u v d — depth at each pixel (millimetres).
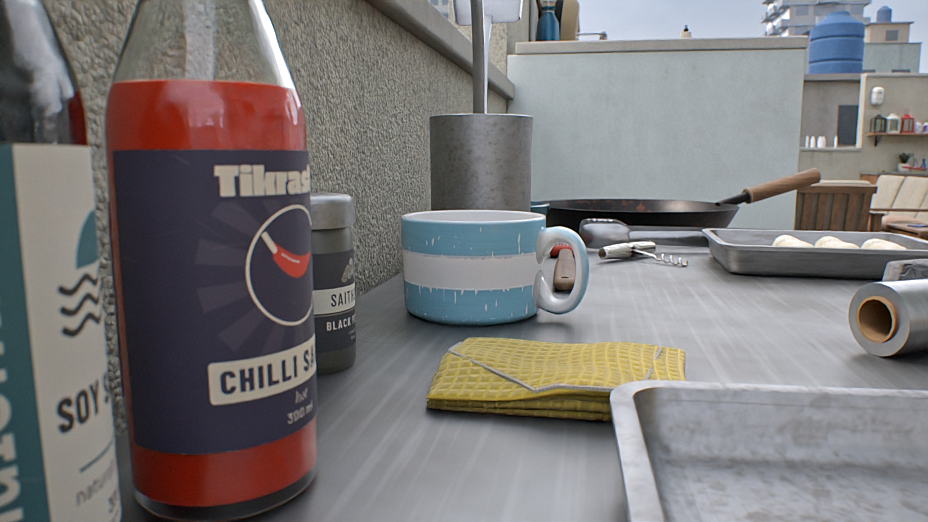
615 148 1627
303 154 202
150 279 181
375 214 675
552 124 1647
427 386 317
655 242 789
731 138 1573
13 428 120
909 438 228
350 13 590
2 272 117
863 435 231
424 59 851
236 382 188
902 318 346
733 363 352
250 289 187
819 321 443
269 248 189
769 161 1564
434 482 221
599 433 261
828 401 233
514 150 629
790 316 458
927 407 228
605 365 301
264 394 193
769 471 221
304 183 203
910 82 7857
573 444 251
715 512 196
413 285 444
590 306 492
